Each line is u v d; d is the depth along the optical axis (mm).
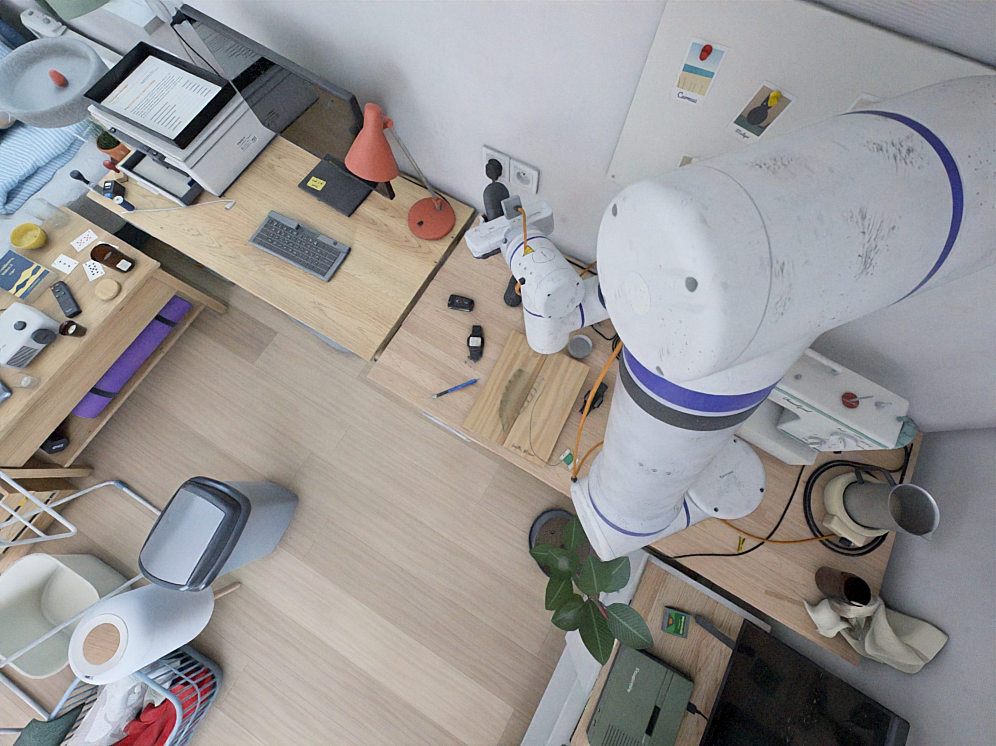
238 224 1140
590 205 907
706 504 661
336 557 1572
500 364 1007
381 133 778
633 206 214
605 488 579
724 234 180
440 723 1422
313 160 1203
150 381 1769
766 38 477
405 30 752
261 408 1736
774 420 901
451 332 1050
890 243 192
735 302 185
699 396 284
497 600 1530
